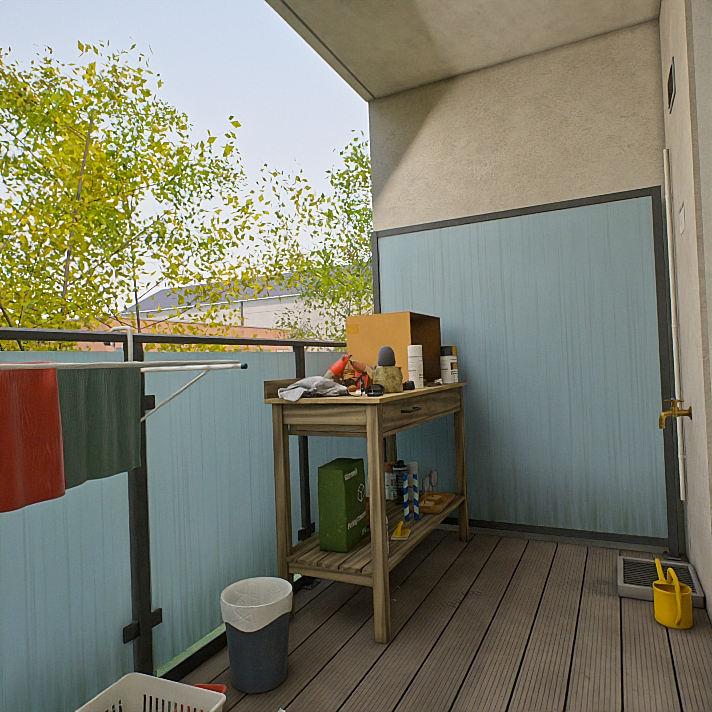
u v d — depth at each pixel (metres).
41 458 0.951
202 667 1.729
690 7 1.814
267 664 1.580
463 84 3.080
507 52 2.882
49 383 0.966
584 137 2.790
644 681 1.565
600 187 2.756
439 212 3.146
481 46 2.817
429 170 3.173
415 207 3.213
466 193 3.073
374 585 1.845
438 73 3.066
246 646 1.567
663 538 2.506
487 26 2.649
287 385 2.155
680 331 2.375
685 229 2.062
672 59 2.156
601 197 2.623
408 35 2.697
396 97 3.268
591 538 2.645
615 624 1.900
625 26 2.693
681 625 1.849
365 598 2.189
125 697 1.340
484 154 3.026
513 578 2.330
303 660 1.747
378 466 1.838
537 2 2.484
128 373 1.350
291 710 1.496
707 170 1.793
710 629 1.841
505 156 2.973
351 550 2.059
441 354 2.720
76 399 1.217
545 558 2.545
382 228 3.311
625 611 1.993
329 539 2.049
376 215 3.330
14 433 0.908
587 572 2.363
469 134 3.064
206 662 1.757
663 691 1.516
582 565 2.443
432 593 2.211
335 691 1.575
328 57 2.863
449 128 3.118
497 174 2.993
